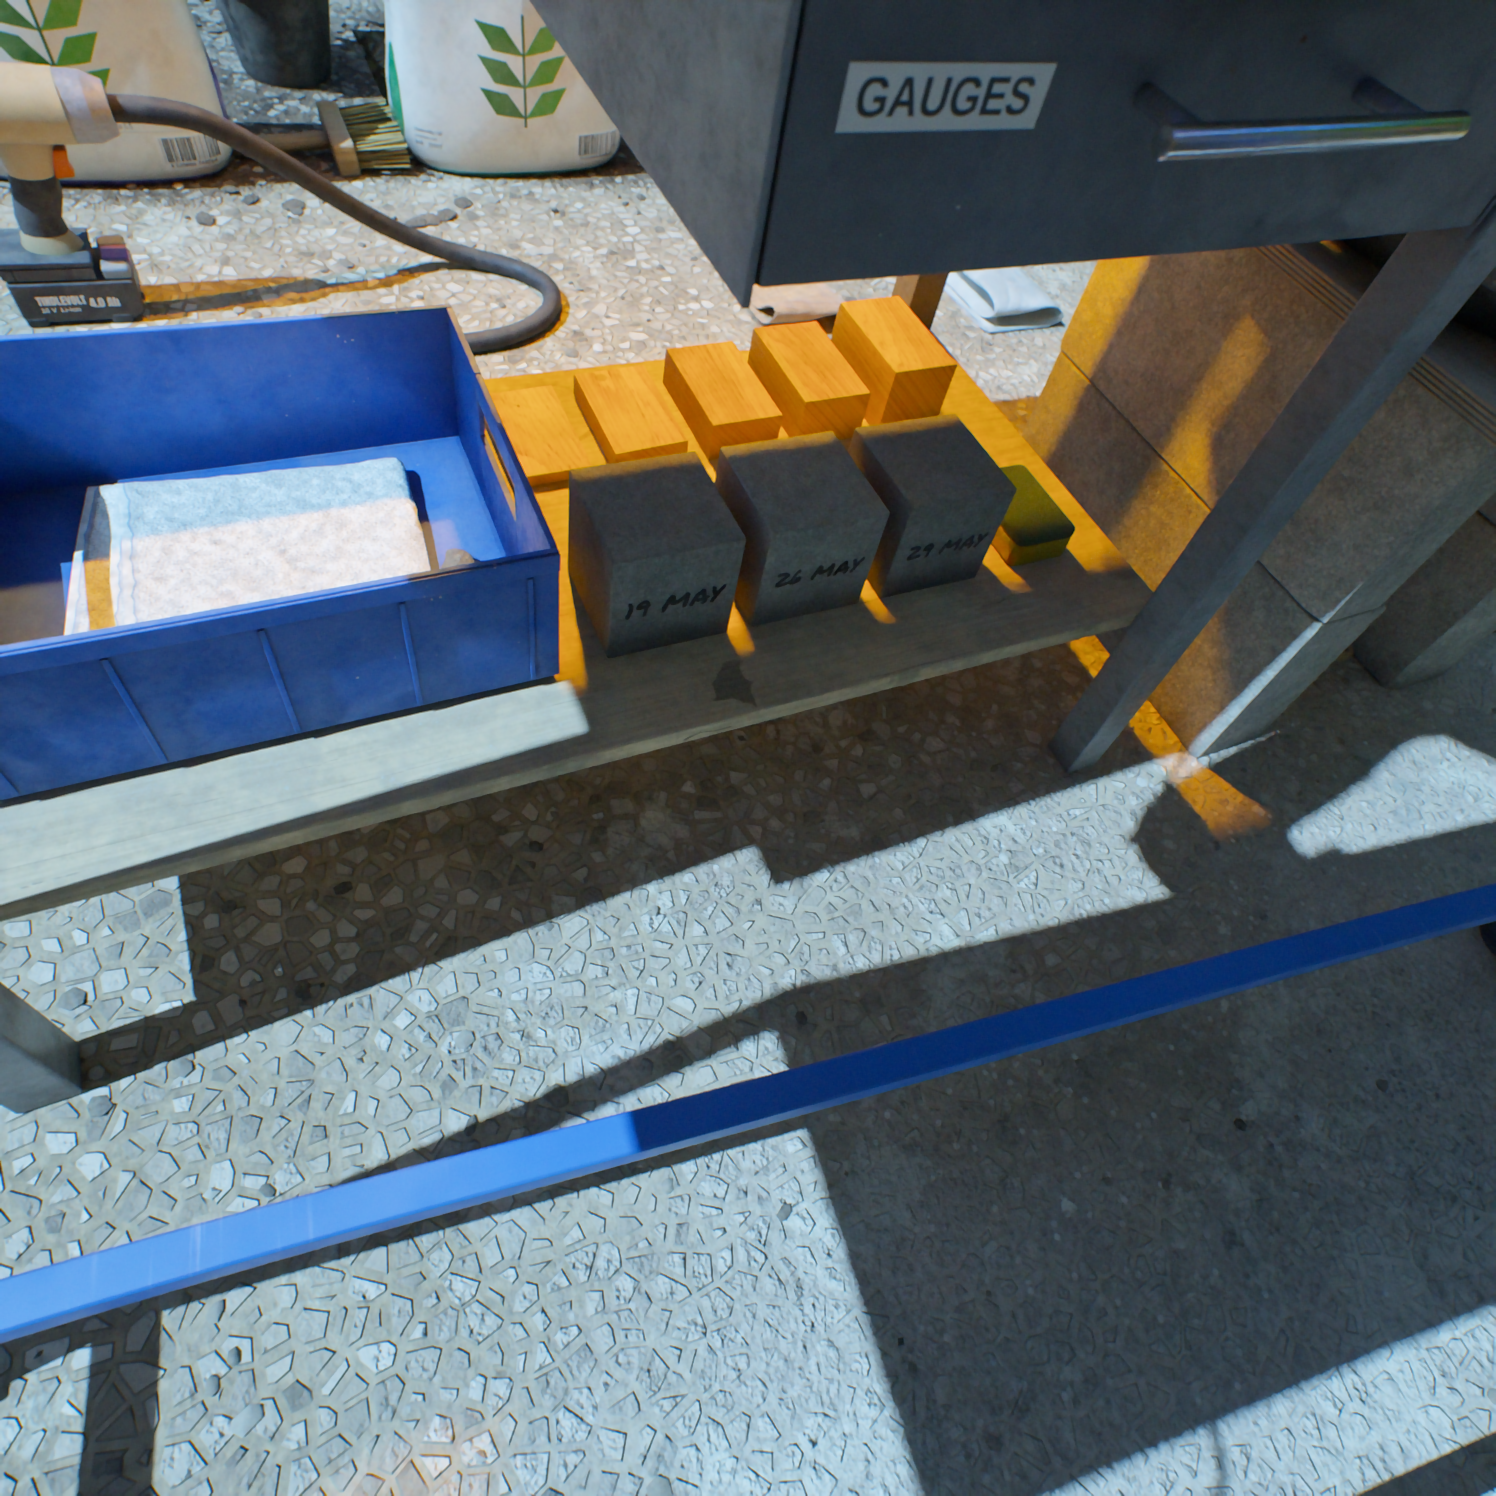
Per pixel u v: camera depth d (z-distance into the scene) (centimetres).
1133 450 101.0
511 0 132.3
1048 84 36.7
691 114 38.9
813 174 35.7
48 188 105.1
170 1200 65.4
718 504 70.0
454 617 61.3
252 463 76.9
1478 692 118.6
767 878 87.4
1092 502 108.2
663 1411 63.3
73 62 119.6
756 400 88.3
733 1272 68.6
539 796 88.3
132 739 58.2
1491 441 67.3
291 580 68.7
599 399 87.2
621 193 153.9
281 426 75.4
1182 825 98.9
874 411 93.9
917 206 38.6
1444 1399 71.9
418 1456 59.9
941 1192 74.2
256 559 69.2
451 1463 60.0
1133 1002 63.6
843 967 83.6
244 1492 57.8
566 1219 68.8
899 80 34.2
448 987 76.9
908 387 91.3
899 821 93.3
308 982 75.0
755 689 73.7
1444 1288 76.5
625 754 69.8
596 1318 65.6
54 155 103.7
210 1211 65.4
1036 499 87.8
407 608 59.0
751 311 138.5
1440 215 52.8
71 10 116.5
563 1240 68.0
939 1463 64.2
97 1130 67.1
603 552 66.4
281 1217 48.5
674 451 86.2
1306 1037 87.2
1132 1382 68.9
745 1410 64.1
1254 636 93.2
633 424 86.0
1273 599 90.3
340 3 175.4
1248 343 86.1
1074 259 44.3
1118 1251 73.9
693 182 40.3
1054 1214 74.6
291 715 62.0
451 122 141.4
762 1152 73.7
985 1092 79.3
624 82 44.2
